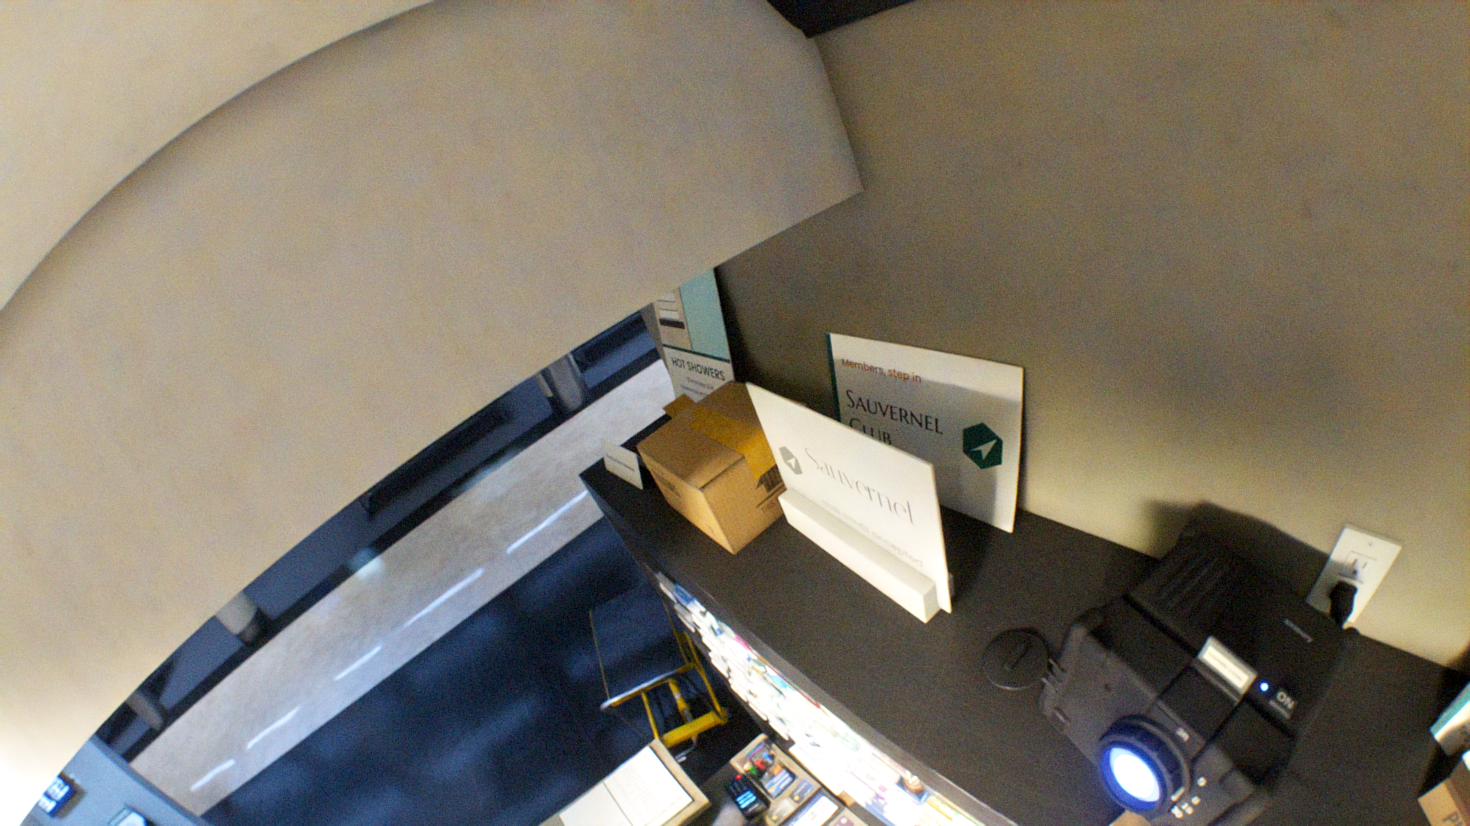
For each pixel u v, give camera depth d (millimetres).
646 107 367
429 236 300
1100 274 369
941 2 325
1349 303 191
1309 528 278
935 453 637
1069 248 380
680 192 404
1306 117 161
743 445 707
